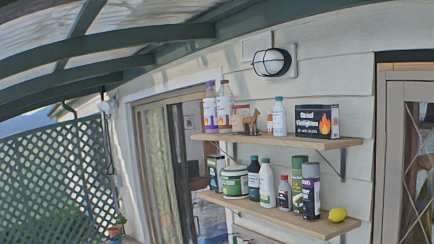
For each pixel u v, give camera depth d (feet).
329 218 4.089
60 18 2.821
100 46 3.762
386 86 3.304
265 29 4.344
